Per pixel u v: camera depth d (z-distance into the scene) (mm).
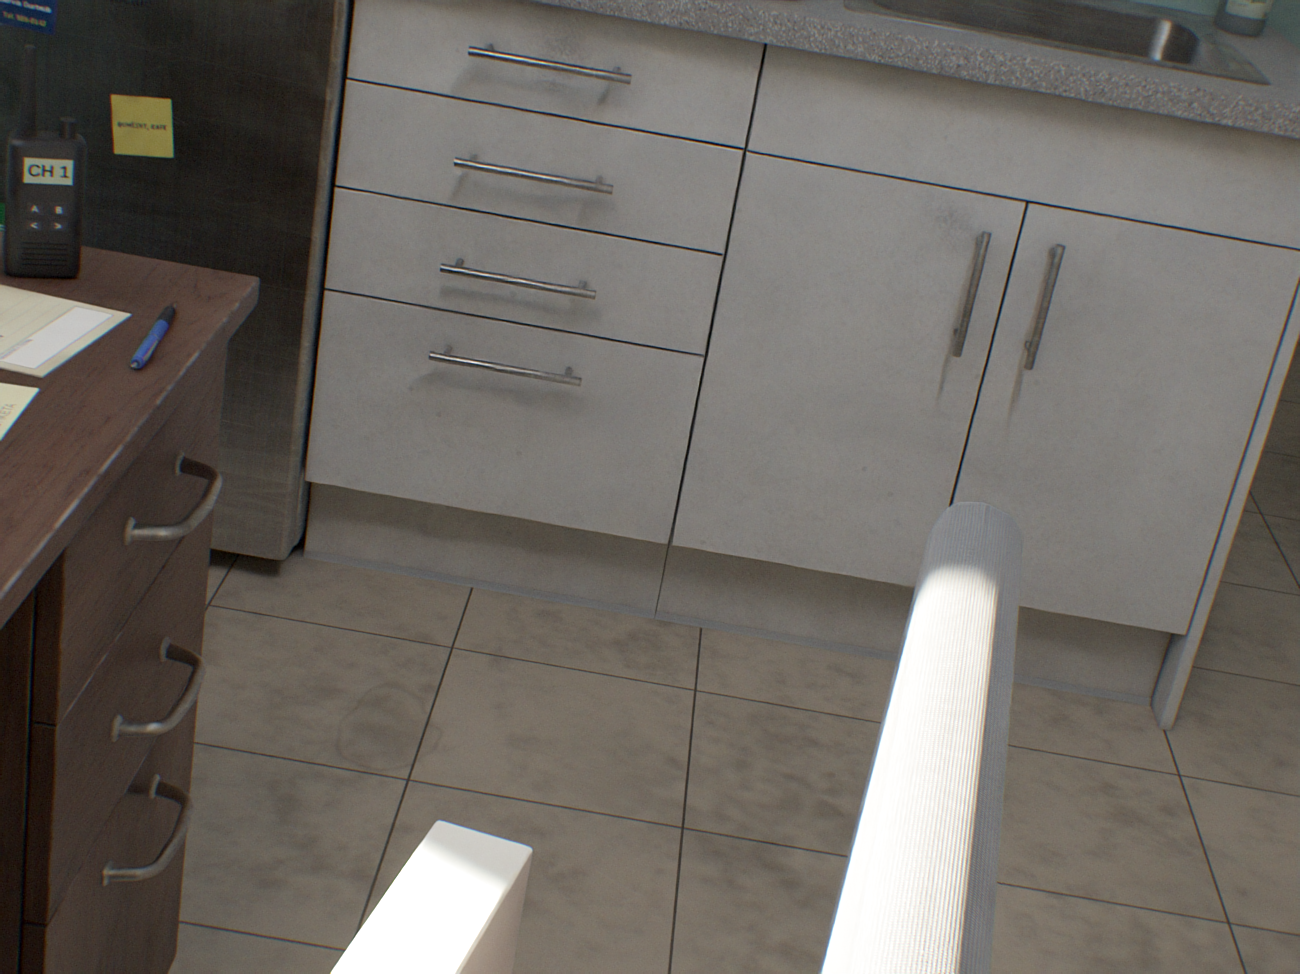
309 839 2201
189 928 2029
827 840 2371
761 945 2162
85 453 1299
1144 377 2553
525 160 2486
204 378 1610
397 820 2262
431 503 2760
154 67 2426
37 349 1439
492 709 2516
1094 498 2626
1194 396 2559
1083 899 2346
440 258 2545
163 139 2462
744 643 2789
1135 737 2729
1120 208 2465
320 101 2431
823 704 2668
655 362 2585
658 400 2607
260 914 2068
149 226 2510
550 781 2387
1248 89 2401
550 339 2581
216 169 2474
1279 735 2804
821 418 2603
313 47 2404
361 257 2551
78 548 1330
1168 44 2799
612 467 2650
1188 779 2647
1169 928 2321
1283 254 2476
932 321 2540
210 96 2436
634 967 2091
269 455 2629
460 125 2473
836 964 703
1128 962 2246
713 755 2503
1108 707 2795
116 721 1513
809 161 2466
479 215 2519
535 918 2139
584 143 2473
